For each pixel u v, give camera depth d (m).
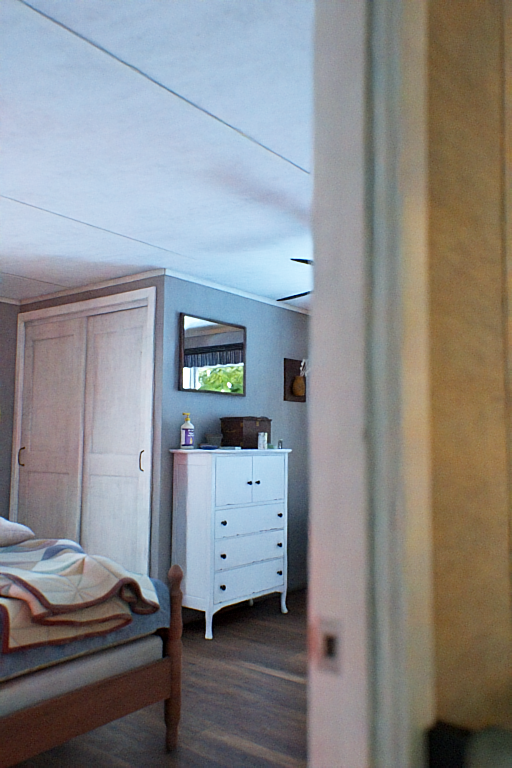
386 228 0.693
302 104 2.064
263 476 4.171
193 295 4.212
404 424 0.674
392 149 0.701
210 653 3.472
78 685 2.130
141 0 1.595
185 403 4.109
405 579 0.659
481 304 0.909
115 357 4.338
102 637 2.204
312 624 0.714
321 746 0.697
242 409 4.551
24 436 4.869
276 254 3.708
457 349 0.832
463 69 0.888
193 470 3.889
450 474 0.795
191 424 4.000
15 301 4.967
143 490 3.975
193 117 2.153
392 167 0.699
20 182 2.719
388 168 0.698
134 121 2.186
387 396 0.677
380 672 0.661
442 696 0.744
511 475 0.967
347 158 0.717
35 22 1.686
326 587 0.707
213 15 1.645
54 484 4.595
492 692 0.867
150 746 2.433
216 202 2.910
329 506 0.711
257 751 2.399
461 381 0.838
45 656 2.034
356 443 0.684
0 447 4.829
